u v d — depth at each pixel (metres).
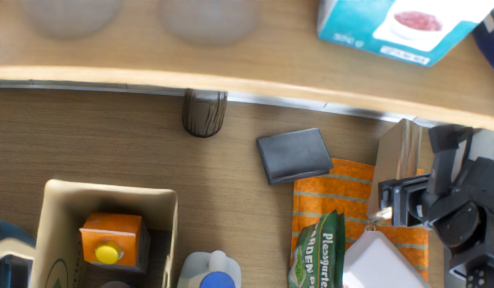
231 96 0.726
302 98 0.312
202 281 0.420
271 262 0.665
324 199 0.683
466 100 0.292
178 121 0.725
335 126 0.717
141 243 0.517
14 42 0.312
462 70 0.299
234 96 0.725
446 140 0.459
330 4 0.270
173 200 0.478
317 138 0.688
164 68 0.302
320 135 0.690
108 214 0.492
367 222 0.669
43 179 0.707
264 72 0.300
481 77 0.297
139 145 0.716
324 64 0.301
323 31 0.295
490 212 0.406
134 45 0.307
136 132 0.722
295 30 0.308
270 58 0.302
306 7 0.314
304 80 0.297
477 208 0.372
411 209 0.534
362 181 0.688
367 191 0.684
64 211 0.519
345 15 0.270
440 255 0.659
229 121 0.723
